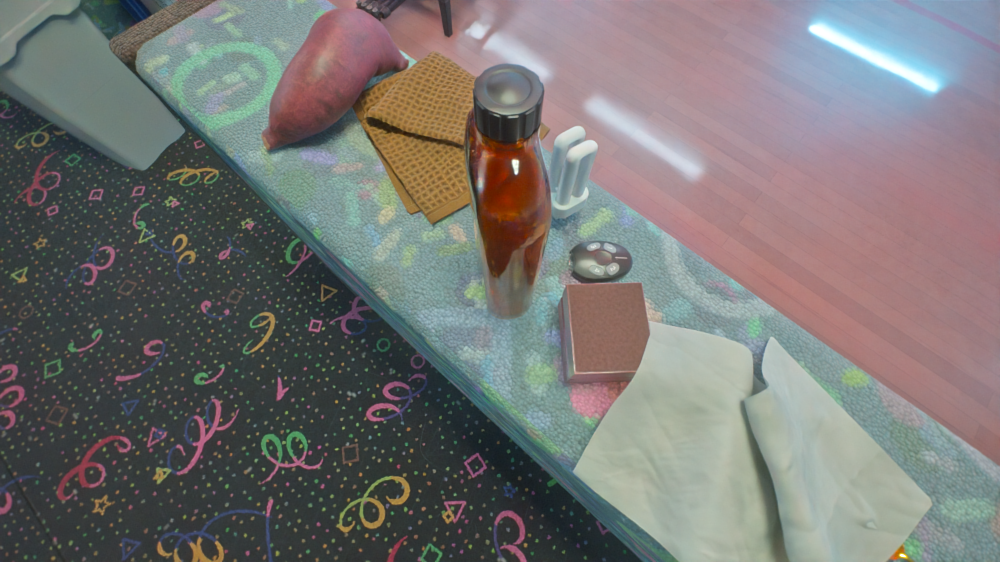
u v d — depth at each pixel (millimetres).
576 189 354
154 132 1462
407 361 1238
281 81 385
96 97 1257
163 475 1124
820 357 349
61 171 1499
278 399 1198
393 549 1059
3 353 1250
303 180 416
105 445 1153
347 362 1237
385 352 1249
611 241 390
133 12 1534
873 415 331
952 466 317
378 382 1216
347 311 1297
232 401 1196
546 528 1076
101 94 1264
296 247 1380
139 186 1473
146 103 1392
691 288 372
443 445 1151
